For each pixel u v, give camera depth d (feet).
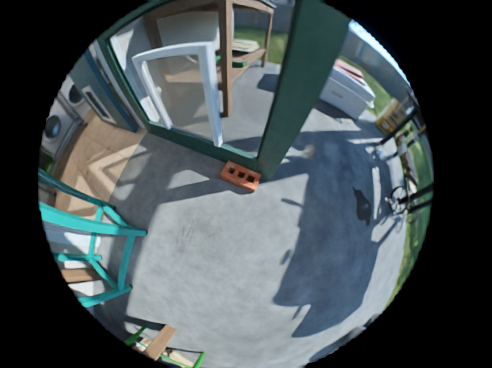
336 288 1.646
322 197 2.385
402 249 1.604
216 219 2.230
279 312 1.567
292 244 2.076
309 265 1.913
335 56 0.419
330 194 2.408
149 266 1.839
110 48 0.626
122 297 1.423
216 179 2.486
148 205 2.268
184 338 1.219
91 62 0.685
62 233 0.790
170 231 2.120
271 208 2.311
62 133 2.462
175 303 1.597
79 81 1.064
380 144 3.149
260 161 1.984
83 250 1.322
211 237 2.118
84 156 2.714
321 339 1.030
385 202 2.306
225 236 2.131
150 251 1.953
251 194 2.397
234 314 1.576
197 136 2.196
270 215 2.266
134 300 1.466
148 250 1.955
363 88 2.260
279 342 1.201
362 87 2.261
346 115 3.469
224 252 2.032
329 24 0.238
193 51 0.755
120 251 1.865
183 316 1.489
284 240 2.106
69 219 0.530
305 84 0.732
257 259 1.993
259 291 1.768
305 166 2.623
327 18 0.206
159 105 1.727
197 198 2.352
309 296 1.658
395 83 6.366
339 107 3.495
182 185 2.431
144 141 2.813
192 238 2.098
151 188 2.392
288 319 1.477
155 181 2.447
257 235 2.143
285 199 2.370
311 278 1.809
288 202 2.350
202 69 0.927
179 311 1.530
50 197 1.938
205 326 1.427
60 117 1.896
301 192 2.420
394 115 2.326
